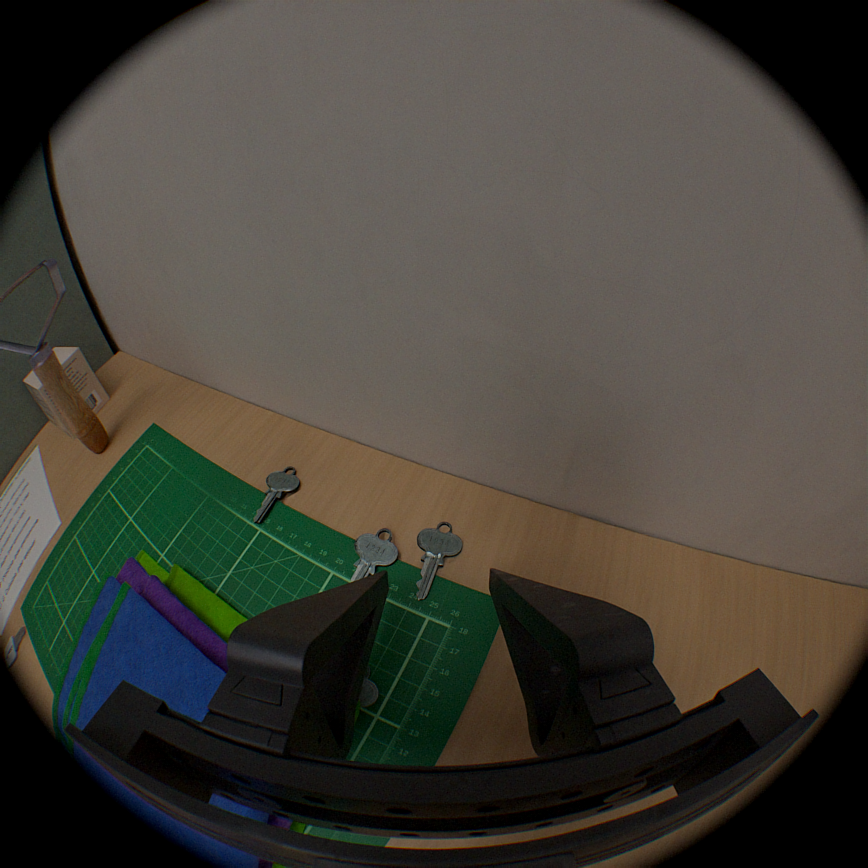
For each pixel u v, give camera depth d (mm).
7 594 97
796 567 118
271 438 216
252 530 165
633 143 57
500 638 130
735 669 95
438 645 127
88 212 165
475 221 94
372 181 95
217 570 148
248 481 192
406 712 106
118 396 268
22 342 190
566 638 62
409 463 198
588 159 67
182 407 245
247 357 204
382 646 126
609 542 157
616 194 70
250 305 166
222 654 107
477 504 178
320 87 72
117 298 247
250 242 134
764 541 121
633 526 161
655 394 107
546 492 172
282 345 179
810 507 93
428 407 165
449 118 72
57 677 75
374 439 205
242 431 222
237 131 90
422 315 129
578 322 104
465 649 125
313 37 55
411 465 197
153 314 228
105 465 201
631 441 126
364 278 127
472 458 178
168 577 136
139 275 196
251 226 127
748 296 68
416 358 146
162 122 89
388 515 175
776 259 55
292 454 206
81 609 115
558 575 148
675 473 125
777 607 109
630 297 89
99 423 204
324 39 56
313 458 203
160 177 118
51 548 141
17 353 186
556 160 71
